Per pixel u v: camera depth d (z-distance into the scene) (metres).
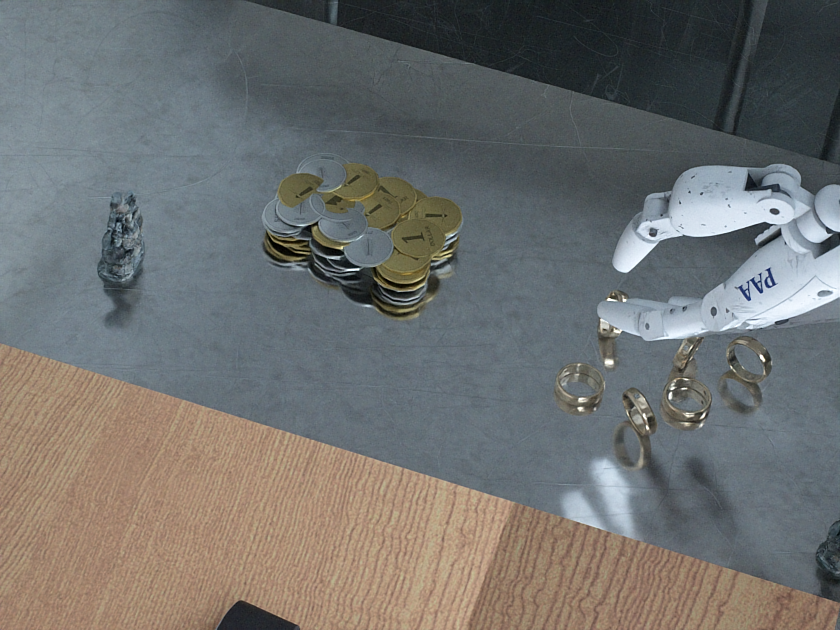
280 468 0.962
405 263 1.035
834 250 0.831
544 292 1.050
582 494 0.968
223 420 0.978
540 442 0.986
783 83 1.495
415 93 1.140
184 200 1.074
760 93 1.507
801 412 1.010
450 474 0.970
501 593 0.925
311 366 1.007
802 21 1.455
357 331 1.024
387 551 0.935
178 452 0.963
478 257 1.062
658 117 1.141
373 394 0.998
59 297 1.024
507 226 1.078
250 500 0.948
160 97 1.123
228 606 0.910
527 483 0.970
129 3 1.171
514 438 0.987
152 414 0.977
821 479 0.984
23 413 0.972
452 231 1.051
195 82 1.133
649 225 0.851
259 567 0.925
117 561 0.921
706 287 1.060
